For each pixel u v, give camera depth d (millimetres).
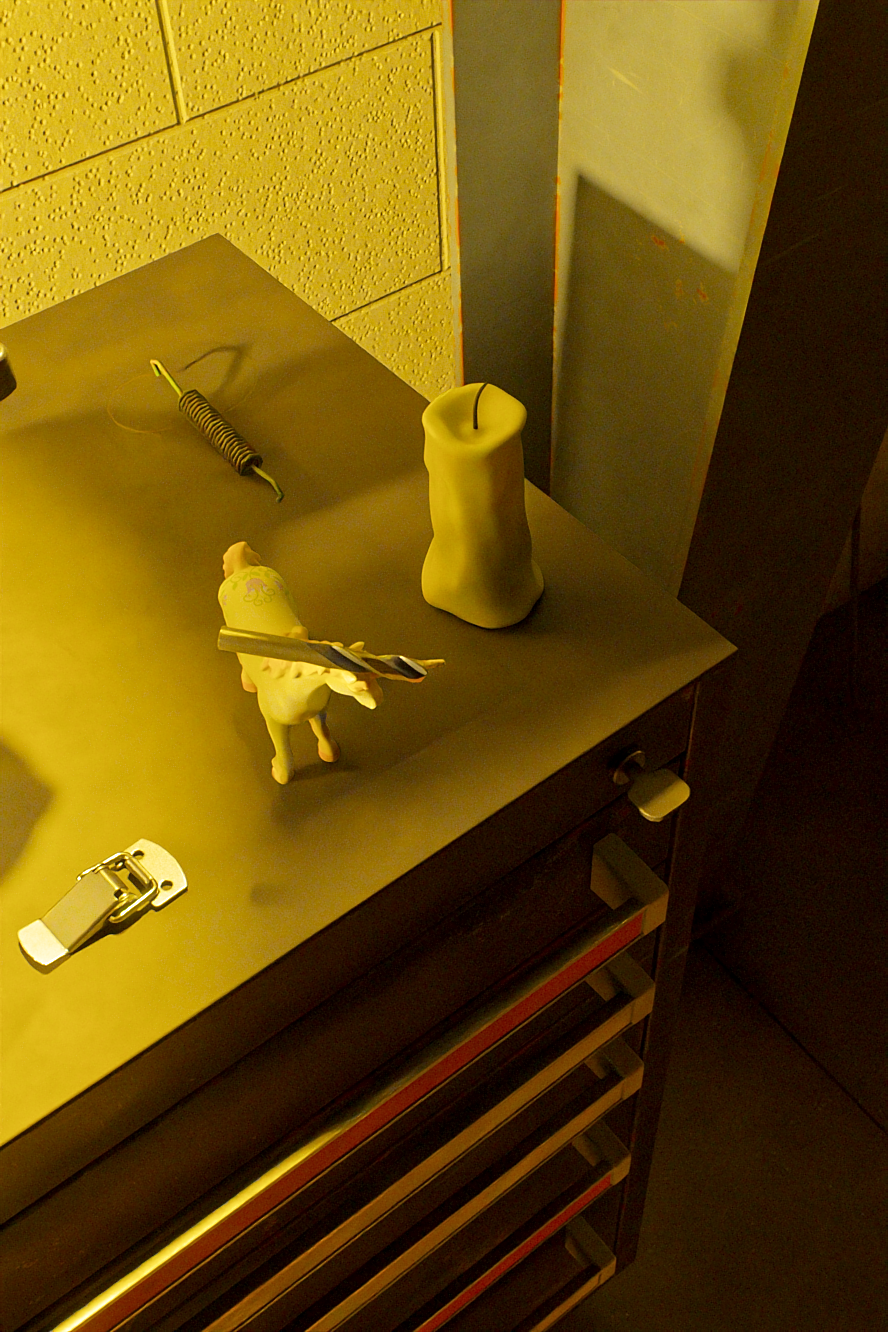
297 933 643
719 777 1512
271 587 673
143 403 868
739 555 1176
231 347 899
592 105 1116
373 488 818
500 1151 961
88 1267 697
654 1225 1554
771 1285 1513
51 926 644
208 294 933
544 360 1322
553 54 1113
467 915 727
